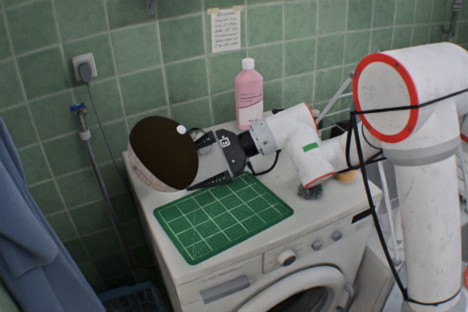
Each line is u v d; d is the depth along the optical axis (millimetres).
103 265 1494
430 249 441
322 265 1043
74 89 1072
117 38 1054
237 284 837
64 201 1255
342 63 1502
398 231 1087
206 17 1146
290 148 820
